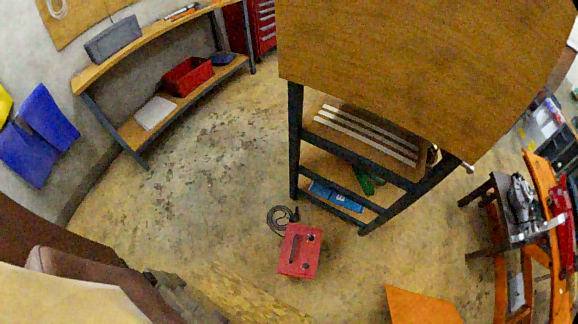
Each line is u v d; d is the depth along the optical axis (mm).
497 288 593
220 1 1154
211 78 1548
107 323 185
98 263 362
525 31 74
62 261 217
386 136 627
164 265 911
